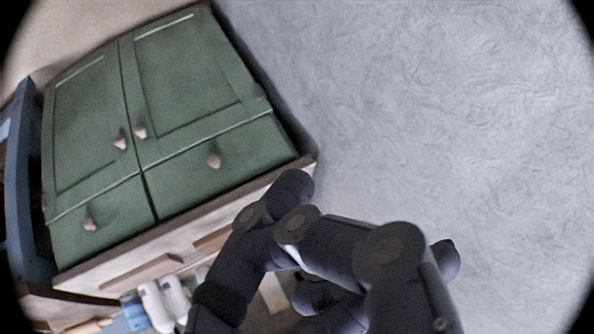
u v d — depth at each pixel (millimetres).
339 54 441
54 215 556
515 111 208
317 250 89
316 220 100
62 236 537
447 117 299
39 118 778
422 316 51
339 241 85
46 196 573
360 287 77
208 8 931
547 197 199
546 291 213
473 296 359
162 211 605
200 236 683
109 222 576
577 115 142
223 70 799
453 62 255
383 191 508
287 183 134
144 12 908
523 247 245
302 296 133
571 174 164
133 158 654
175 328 944
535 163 204
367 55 380
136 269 626
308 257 92
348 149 563
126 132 685
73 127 687
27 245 479
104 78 776
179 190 631
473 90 247
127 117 706
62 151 648
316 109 615
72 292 577
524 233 240
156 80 778
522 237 244
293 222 105
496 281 302
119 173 633
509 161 236
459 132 291
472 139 276
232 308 97
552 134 175
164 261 643
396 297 59
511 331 282
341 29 403
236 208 650
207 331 83
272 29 627
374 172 509
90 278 534
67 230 547
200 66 809
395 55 331
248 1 677
